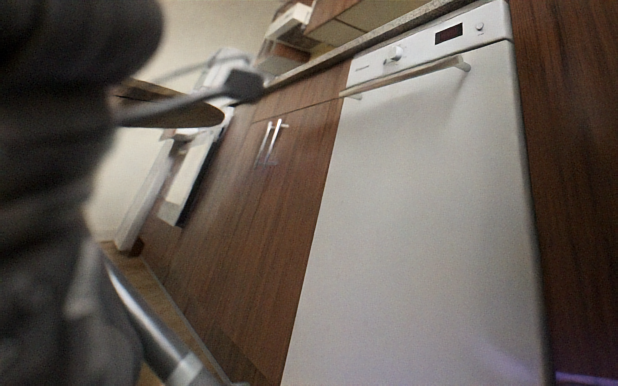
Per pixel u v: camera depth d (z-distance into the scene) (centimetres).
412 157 59.0
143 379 79.8
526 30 55.0
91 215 245.0
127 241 200.7
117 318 28.6
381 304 49.2
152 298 132.7
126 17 14.4
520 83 50.9
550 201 39.8
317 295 60.2
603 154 38.1
